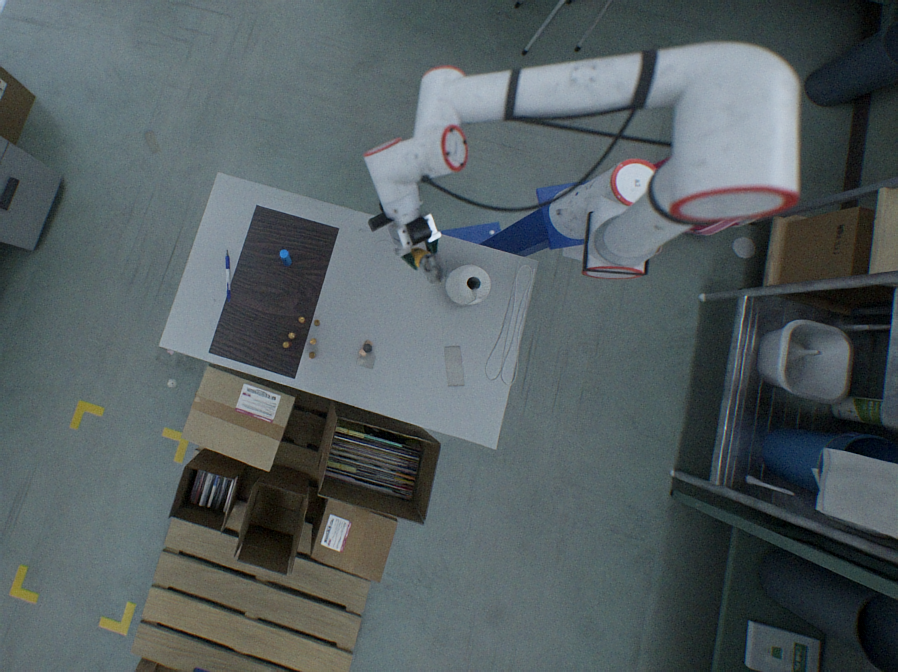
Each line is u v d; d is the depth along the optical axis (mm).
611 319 1840
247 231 1047
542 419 1786
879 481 1130
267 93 2018
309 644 1584
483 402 980
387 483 1355
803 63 1993
